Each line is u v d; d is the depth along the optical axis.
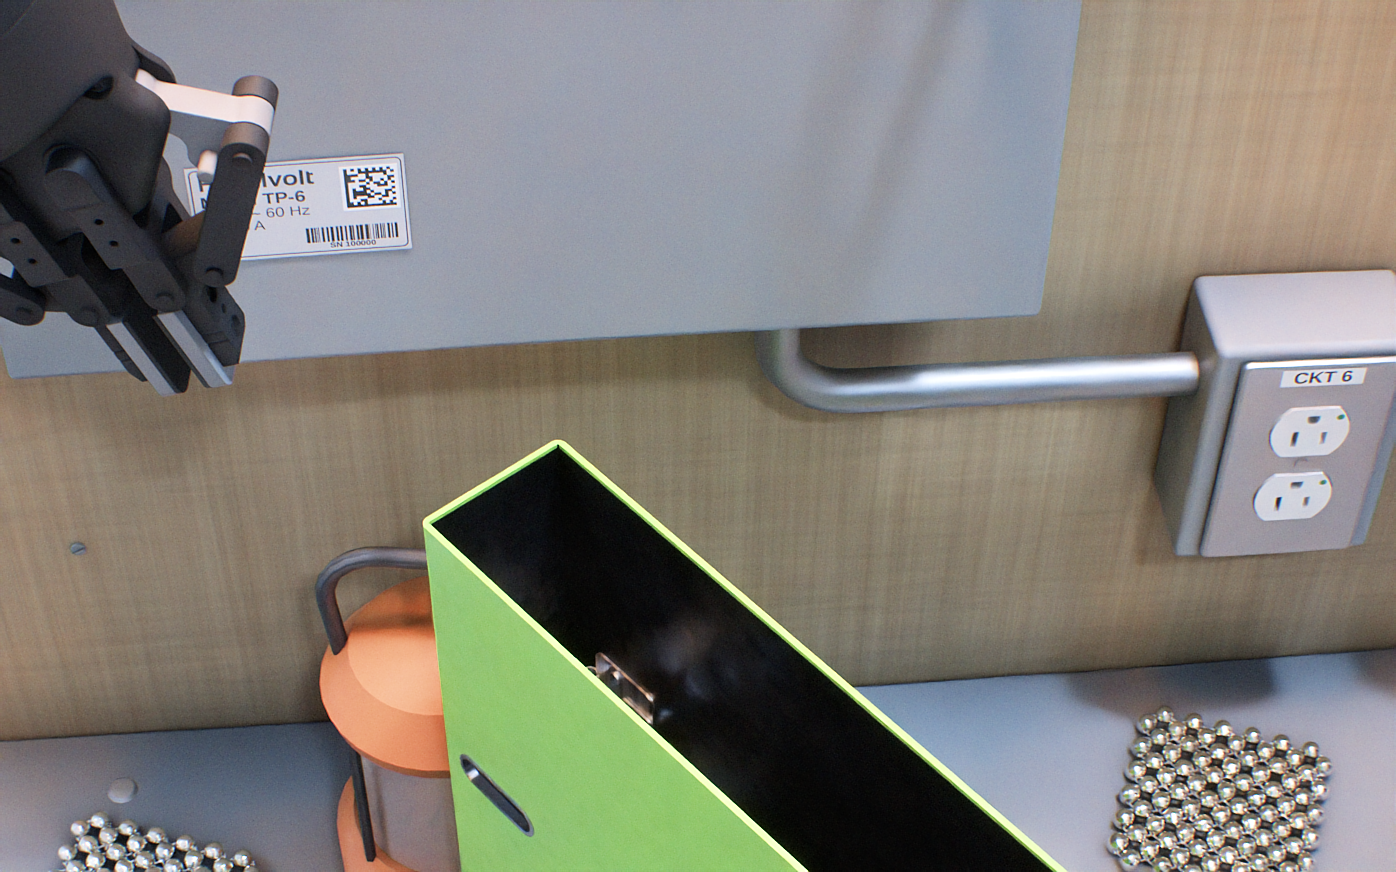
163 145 0.617
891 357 1.018
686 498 1.073
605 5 0.733
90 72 0.585
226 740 1.161
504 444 1.040
